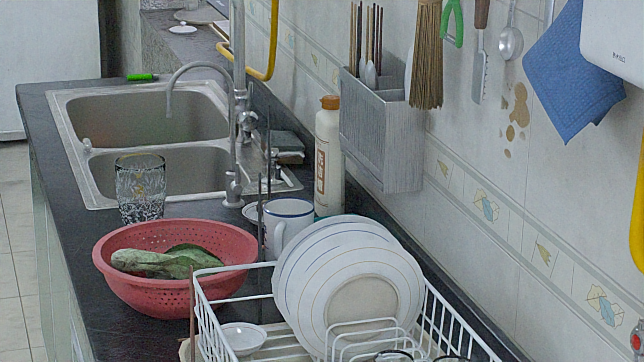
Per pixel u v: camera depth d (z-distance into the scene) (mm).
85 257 2071
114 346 1779
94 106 2985
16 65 4748
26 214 4233
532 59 1378
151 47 4356
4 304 3582
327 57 2392
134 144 3044
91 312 1879
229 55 3010
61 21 4743
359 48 2077
